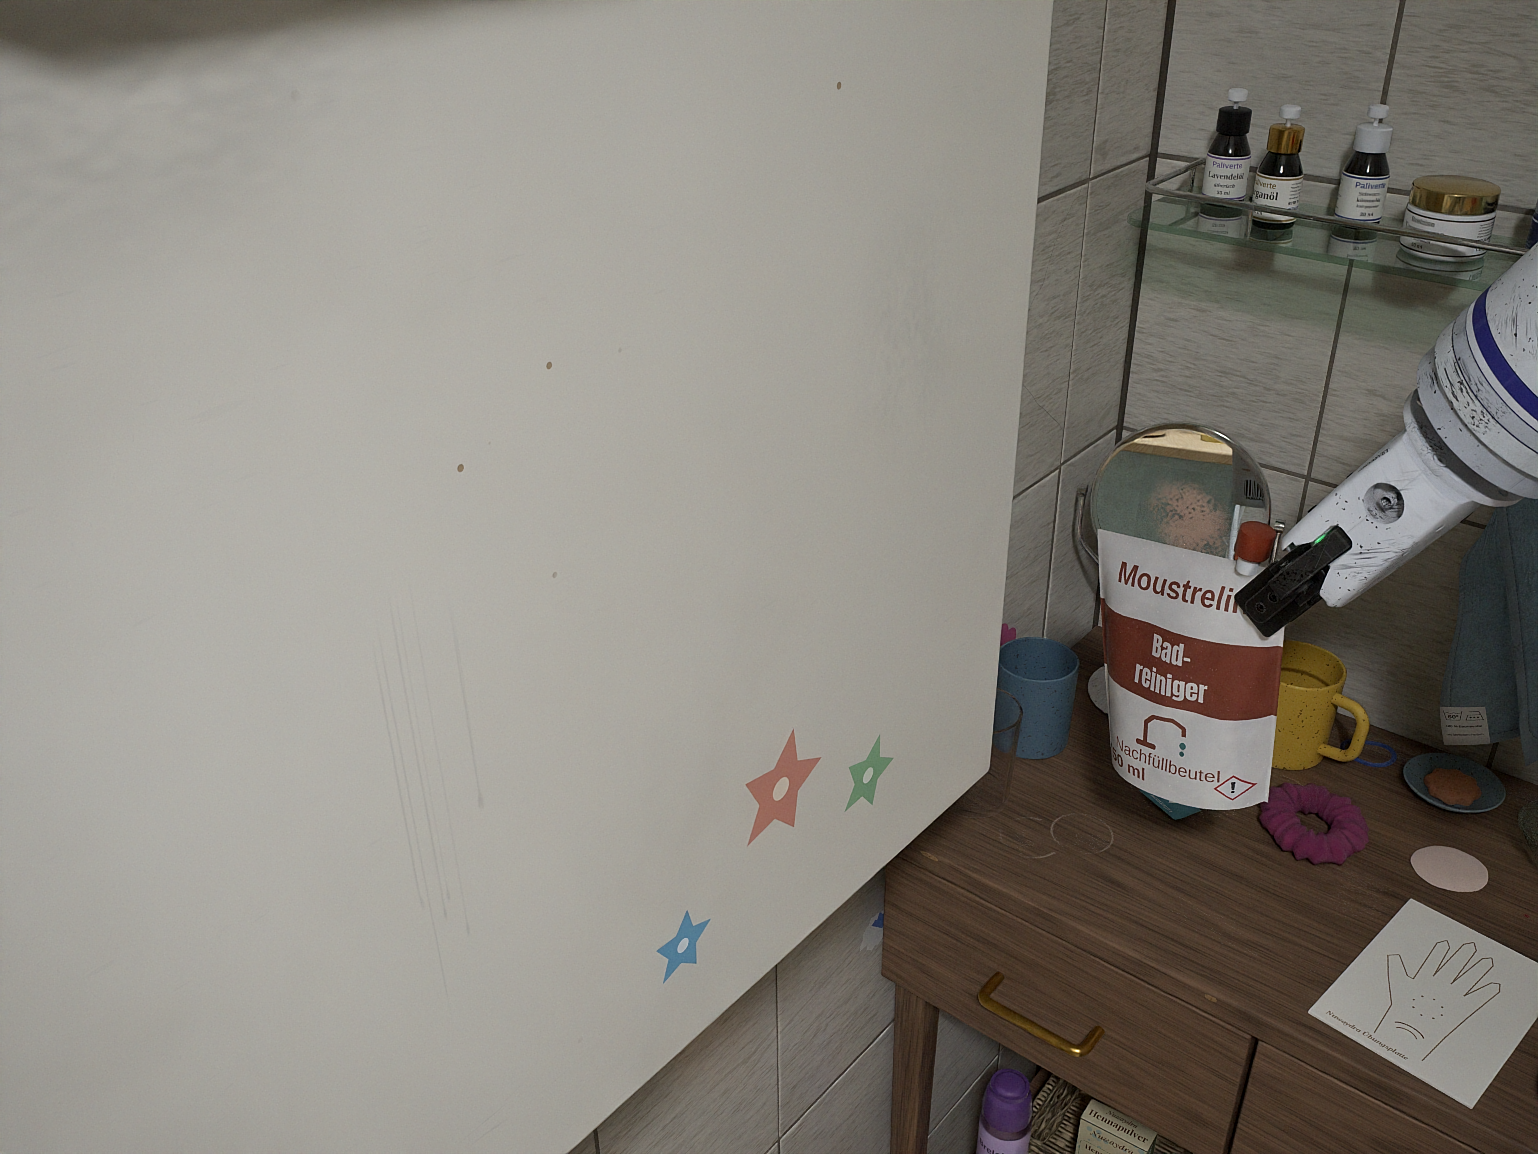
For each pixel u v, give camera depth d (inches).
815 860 26.88
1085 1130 56.57
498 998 20.44
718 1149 44.05
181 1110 16.33
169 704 14.47
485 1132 21.24
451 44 14.61
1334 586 28.19
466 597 17.35
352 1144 18.91
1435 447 26.23
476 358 16.25
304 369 14.47
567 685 19.42
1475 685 43.24
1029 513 47.13
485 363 16.39
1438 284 41.56
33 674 13.18
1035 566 48.91
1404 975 38.17
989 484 27.60
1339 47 40.69
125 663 13.91
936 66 21.65
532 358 16.95
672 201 17.99
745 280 19.66
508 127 15.54
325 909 17.14
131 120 12.25
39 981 14.27
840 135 20.30
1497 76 38.32
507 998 20.61
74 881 14.23
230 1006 16.42
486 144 15.38
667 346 18.81
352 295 14.64
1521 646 41.53
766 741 24.06
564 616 18.91
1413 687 47.34
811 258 20.70
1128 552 34.47
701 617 21.40
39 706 13.33
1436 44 38.99
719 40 17.72
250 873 16.03
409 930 18.46
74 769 13.83
